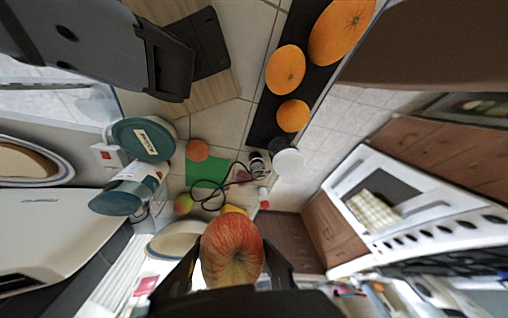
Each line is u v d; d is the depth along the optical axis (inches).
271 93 11.92
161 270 143.25
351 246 58.25
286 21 9.36
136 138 11.29
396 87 18.06
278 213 91.53
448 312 49.91
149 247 21.68
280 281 3.86
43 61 3.90
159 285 2.99
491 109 49.89
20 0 3.53
